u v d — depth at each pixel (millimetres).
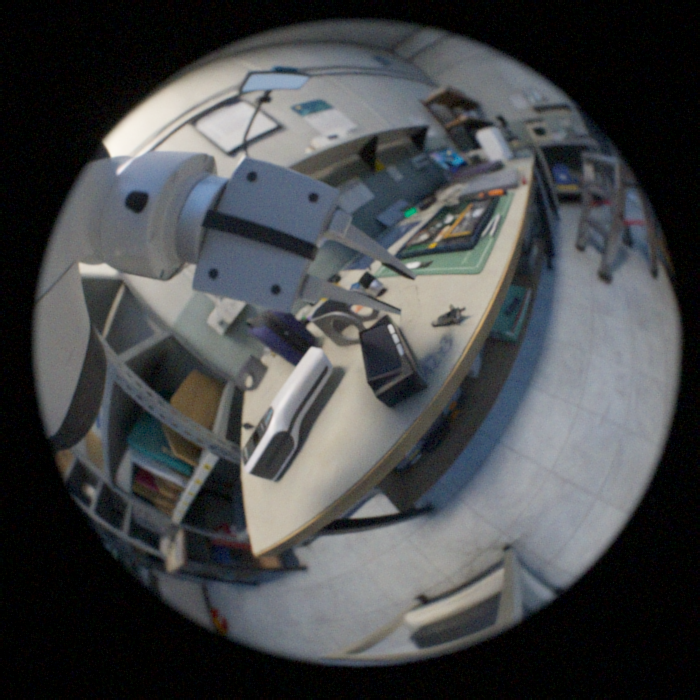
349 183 694
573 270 609
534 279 632
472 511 437
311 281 114
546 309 704
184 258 69
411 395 180
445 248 308
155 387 495
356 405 228
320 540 661
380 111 570
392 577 347
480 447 612
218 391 597
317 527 147
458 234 302
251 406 469
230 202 66
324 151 426
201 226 59
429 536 452
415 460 562
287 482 203
